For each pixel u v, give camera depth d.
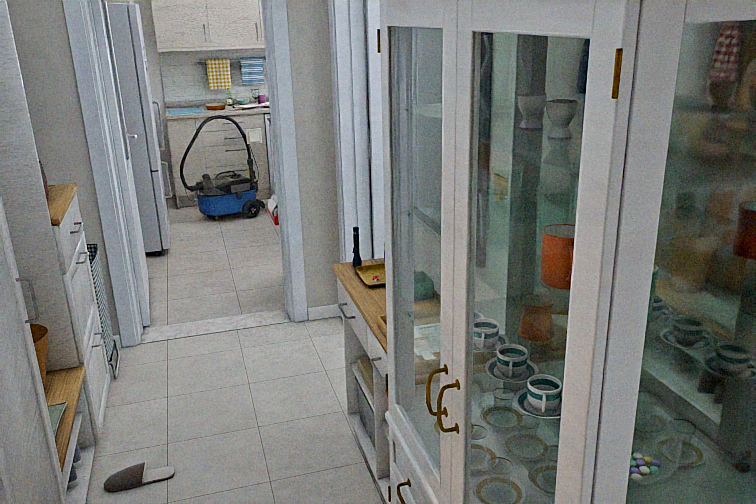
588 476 0.871
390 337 1.691
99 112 3.475
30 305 2.601
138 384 3.504
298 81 3.708
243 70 6.828
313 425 3.120
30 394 1.920
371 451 2.736
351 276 2.637
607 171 0.738
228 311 4.322
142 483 2.756
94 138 3.495
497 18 0.942
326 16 3.641
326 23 3.652
